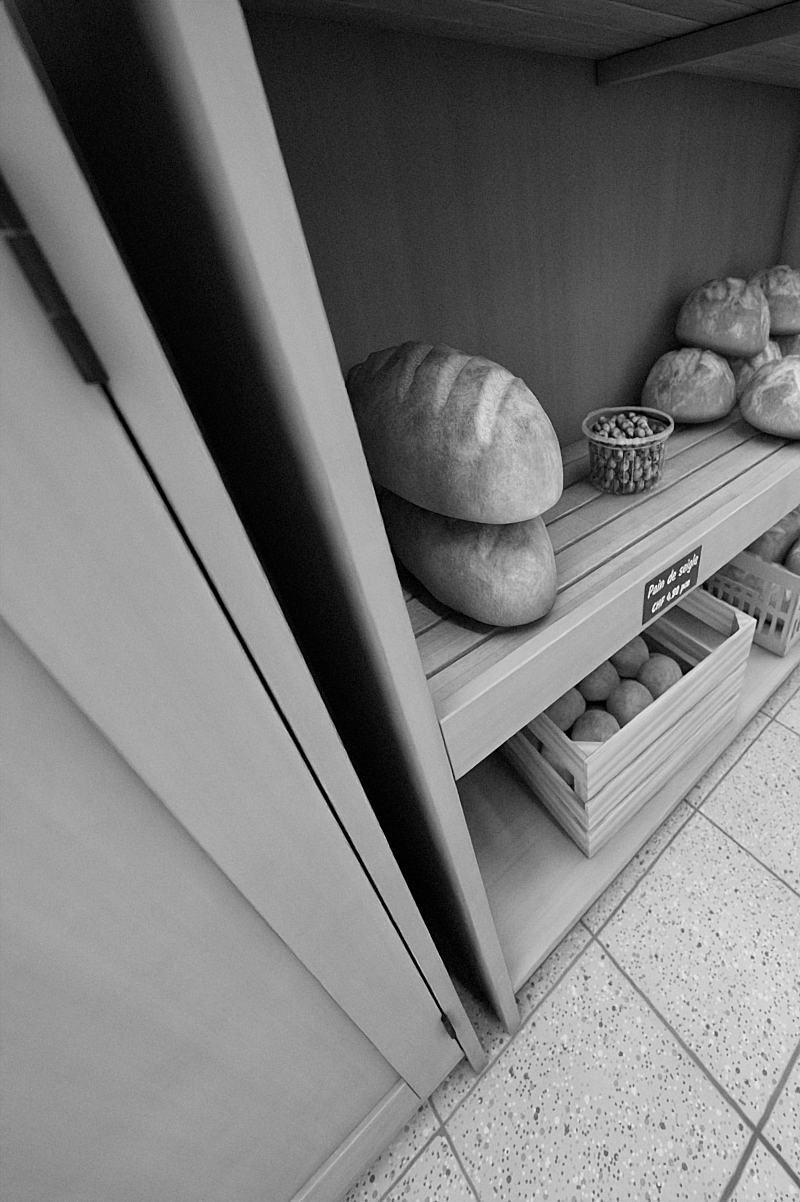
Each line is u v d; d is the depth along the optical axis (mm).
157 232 271
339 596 308
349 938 357
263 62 385
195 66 148
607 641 453
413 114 467
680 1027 684
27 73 129
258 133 163
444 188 510
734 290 736
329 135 430
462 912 508
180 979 279
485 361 383
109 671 192
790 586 947
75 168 140
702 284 769
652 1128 611
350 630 328
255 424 285
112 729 201
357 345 510
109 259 151
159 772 220
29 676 182
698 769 847
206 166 171
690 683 717
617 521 582
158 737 214
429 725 330
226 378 293
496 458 352
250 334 216
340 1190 503
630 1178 581
